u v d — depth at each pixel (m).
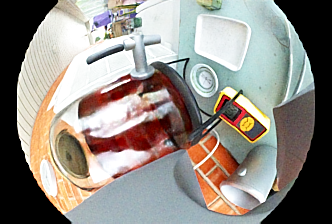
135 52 0.085
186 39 0.228
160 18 0.276
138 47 0.081
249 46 0.100
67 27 1.055
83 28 3.060
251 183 0.071
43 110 0.402
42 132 0.236
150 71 0.106
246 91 0.152
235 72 0.158
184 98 0.121
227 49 0.144
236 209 0.099
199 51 0.210
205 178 0.223
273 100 0.094
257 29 0.062
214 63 0.197
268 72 0.088
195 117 0.118
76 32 2.048
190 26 0.187
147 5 0.277
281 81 0.066
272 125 0.104
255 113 0.124
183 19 0.187
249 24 0.069
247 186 0.070
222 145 0.295
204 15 0.124
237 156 0.229
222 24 0.116
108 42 0.420
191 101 0.111
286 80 0.053
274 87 0.085
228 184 0.110
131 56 0.284
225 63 0.165
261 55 0.086
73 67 0.268
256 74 0.115
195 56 0.237
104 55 0.066
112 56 0.297
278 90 0.078
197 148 0.295
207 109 0.297
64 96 0.173
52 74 0.849
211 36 0.157
